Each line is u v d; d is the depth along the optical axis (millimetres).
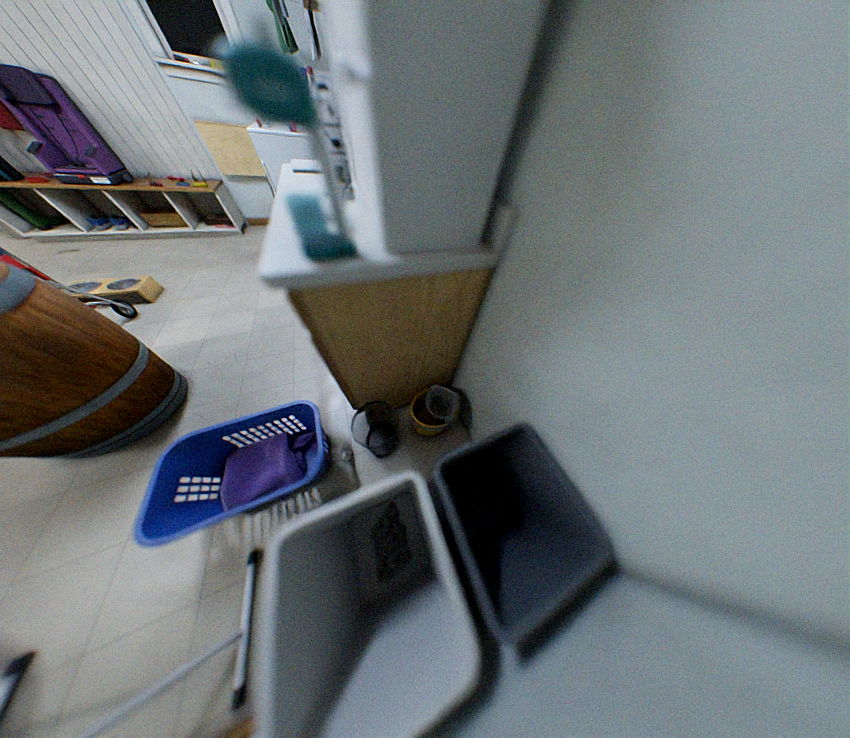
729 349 244
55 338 663
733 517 275
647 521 379
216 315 1519
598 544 453
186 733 531
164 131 1861
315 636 426
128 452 917
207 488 864
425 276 521
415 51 273
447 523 609
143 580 688
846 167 166
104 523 765
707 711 226
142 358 906
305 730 332
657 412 324
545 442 582
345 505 443
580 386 438
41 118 1563
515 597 427
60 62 1492
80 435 779
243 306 1612
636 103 263
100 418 797
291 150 1367
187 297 1612
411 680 352
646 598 376
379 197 387
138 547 735
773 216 199
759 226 207
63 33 1426
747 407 242
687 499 316
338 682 423
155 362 975
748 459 251
